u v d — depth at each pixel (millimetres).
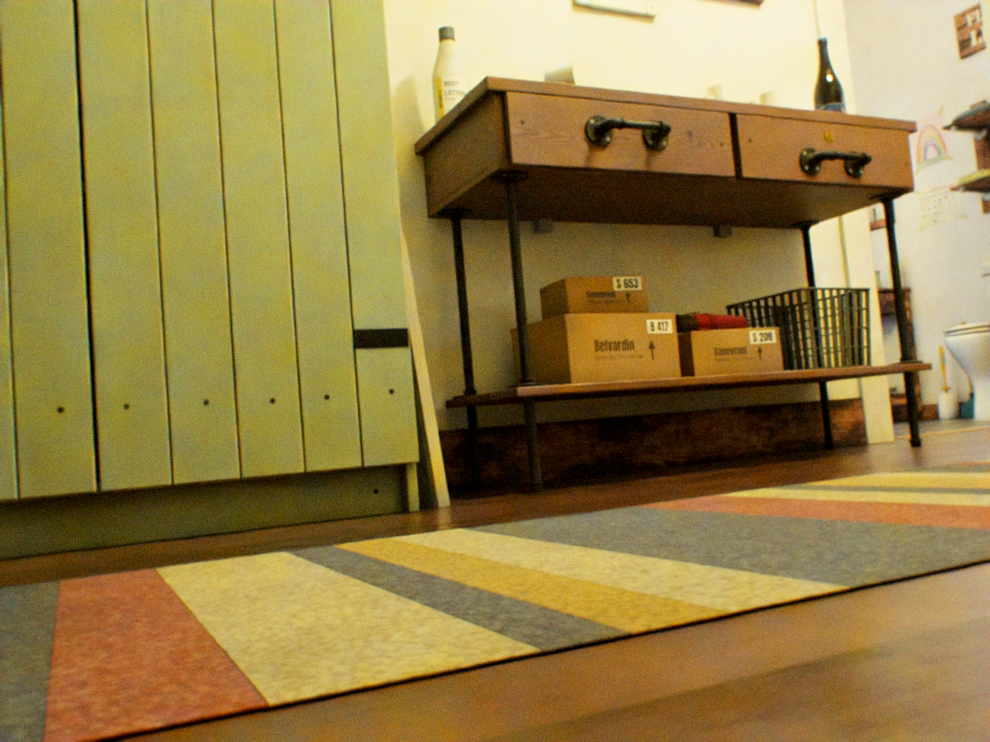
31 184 1333
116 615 717
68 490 1312
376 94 1581
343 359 1507
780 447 2495
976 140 4673
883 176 2198
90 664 545
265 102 1495
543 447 2184
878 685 388
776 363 2135
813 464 1940
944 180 4875
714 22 2572
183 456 1384
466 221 2175
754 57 2623
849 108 2746
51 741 395
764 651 460
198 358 1408
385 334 1540
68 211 1351
